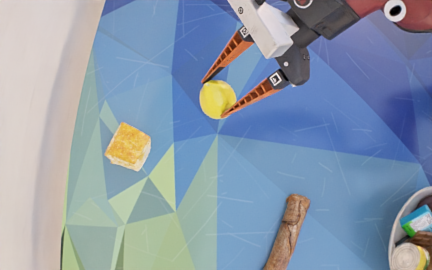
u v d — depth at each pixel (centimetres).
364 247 69.3
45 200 79.6
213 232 70.6
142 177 73.0
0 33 51.3
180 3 81.4
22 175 67.6
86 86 77.3
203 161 73.6
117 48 79.2
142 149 71.4
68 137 91.8
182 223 71.0
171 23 80.3
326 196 71.8
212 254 69.7
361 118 75.2
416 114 75.3
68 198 72.1
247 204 71.7
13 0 52.5
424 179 72.1
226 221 71.0
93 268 68.9
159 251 69.8
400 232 63.7
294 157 73.6
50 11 69.8
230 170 73.2
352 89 76.6
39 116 73.8
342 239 69.9
